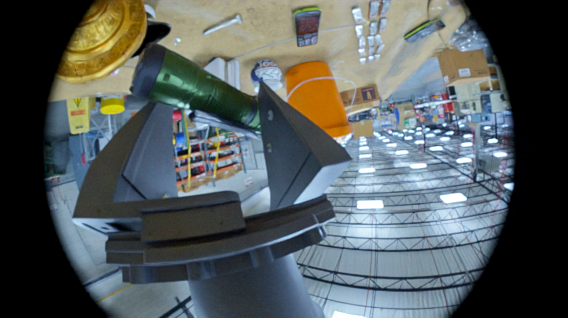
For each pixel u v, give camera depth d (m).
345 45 0.342
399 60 0.419
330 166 0.055
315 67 0.434
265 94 0.089
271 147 0.091
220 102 0.076
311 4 0.188
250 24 0.226
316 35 0.272
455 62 0.940
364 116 1.618
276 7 0.190
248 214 6.212
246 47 0.306
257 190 6.929
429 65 1.956
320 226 0.052
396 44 0.307
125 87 0.258
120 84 0.233
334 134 0.424
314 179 0.060
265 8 0.189
